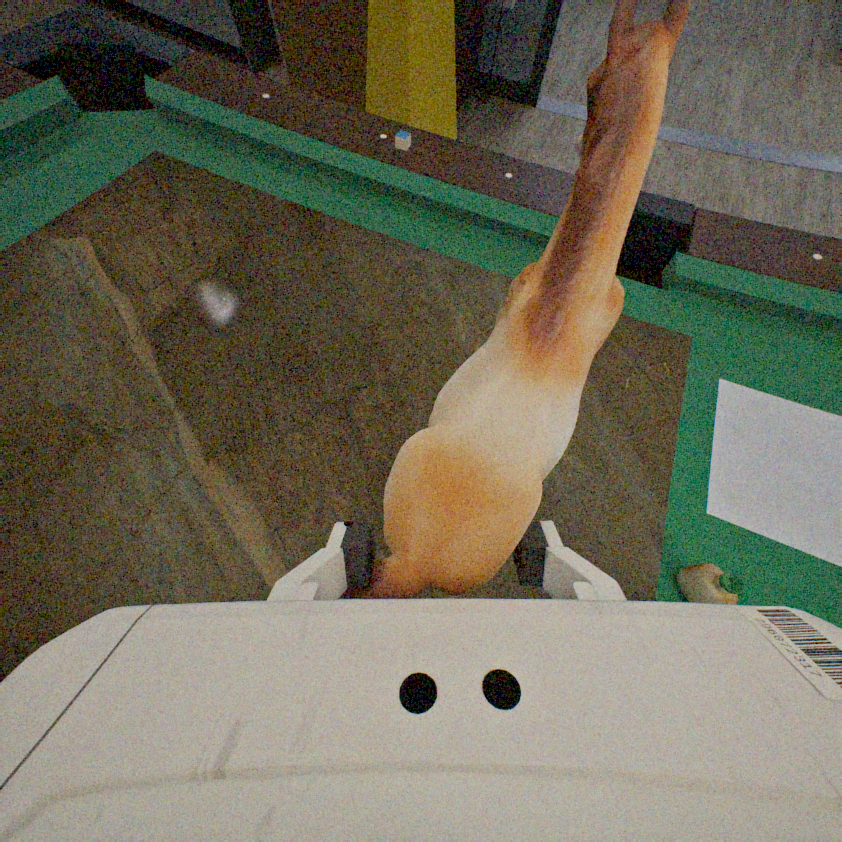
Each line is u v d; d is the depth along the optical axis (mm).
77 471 483
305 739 83
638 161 113
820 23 2877
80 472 482
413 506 130
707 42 2782
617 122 108
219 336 584
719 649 99
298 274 649
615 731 83
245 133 755
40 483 475
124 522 458
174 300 610
